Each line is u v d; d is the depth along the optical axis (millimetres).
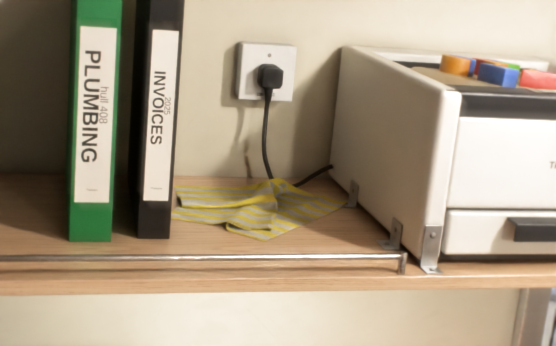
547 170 1100
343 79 1373
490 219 1096
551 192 1110
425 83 1087
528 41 1474
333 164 1410
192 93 1358
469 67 1245
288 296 1491
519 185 1096
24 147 1318
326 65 1399
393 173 1171
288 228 1184
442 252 1110
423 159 1081
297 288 1027
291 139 1417
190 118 1368
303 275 1032
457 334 1594
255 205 1250
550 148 1093
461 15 1432
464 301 1579
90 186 1054
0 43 1270
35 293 952
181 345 1466
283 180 1348
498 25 1453
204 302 1456
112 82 1028
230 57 1358
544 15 1468
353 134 1324
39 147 1323
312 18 1373
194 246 1090
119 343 1438
